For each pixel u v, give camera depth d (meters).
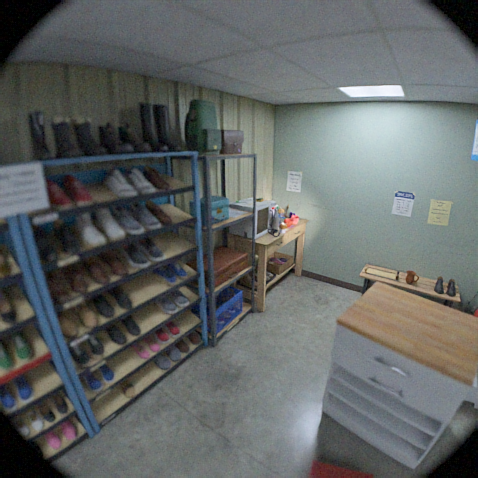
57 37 1.003
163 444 1.642
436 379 1.184
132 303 1.817
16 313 1.235
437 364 1.168
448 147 2.513
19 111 1.283
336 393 1.738
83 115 1.607
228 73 1.903
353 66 1.609
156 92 2.016
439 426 1.285
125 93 1.805
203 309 2.424
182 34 1.157
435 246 2.848
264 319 2.994
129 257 1.841
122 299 1.788
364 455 1.552
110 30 1.040
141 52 1.376
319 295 3.477
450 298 2.550
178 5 0.870
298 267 3.928
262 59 1.563
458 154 2.475
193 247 2.155
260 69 1.788
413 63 1.413
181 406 1.940
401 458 1.456
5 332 1.120
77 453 1.494
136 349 2.025
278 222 3.084
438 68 1.422
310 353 2.494
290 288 3.644
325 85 2.226
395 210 3.007
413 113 2.615
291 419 1.845
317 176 3.448
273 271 3.634
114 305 1.780
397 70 1.591
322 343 2.622
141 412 1.867
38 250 1.300
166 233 2.300
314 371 2.282
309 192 3.574
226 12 0.947
